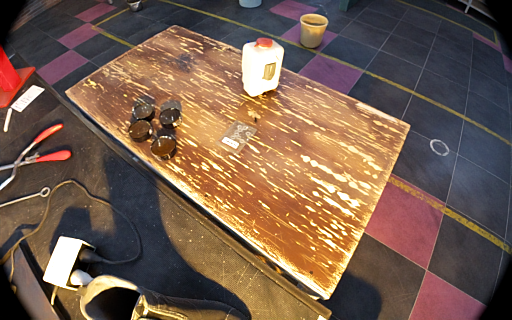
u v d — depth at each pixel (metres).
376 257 1.302
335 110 0.855
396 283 1.217
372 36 2.673
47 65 2.455
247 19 2.883
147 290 0.428
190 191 0.674
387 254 1.309
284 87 0.928
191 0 3.268
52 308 0.469
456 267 1.242
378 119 0.830
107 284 0.391
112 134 0.824
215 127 0.812
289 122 0.823
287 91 0.915
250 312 0.512
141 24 2.885
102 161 0.746
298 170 0.712
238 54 1.060
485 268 1.218
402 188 1.548
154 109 0.864
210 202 0.655
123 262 0.549
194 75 0.976
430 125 1.873
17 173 0.719
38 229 0.612
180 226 0.627
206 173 0.708
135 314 0.345
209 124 0.820
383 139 0.778
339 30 2.734
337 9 3.077
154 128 0.811
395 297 1.177
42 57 2.570
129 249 0.590
